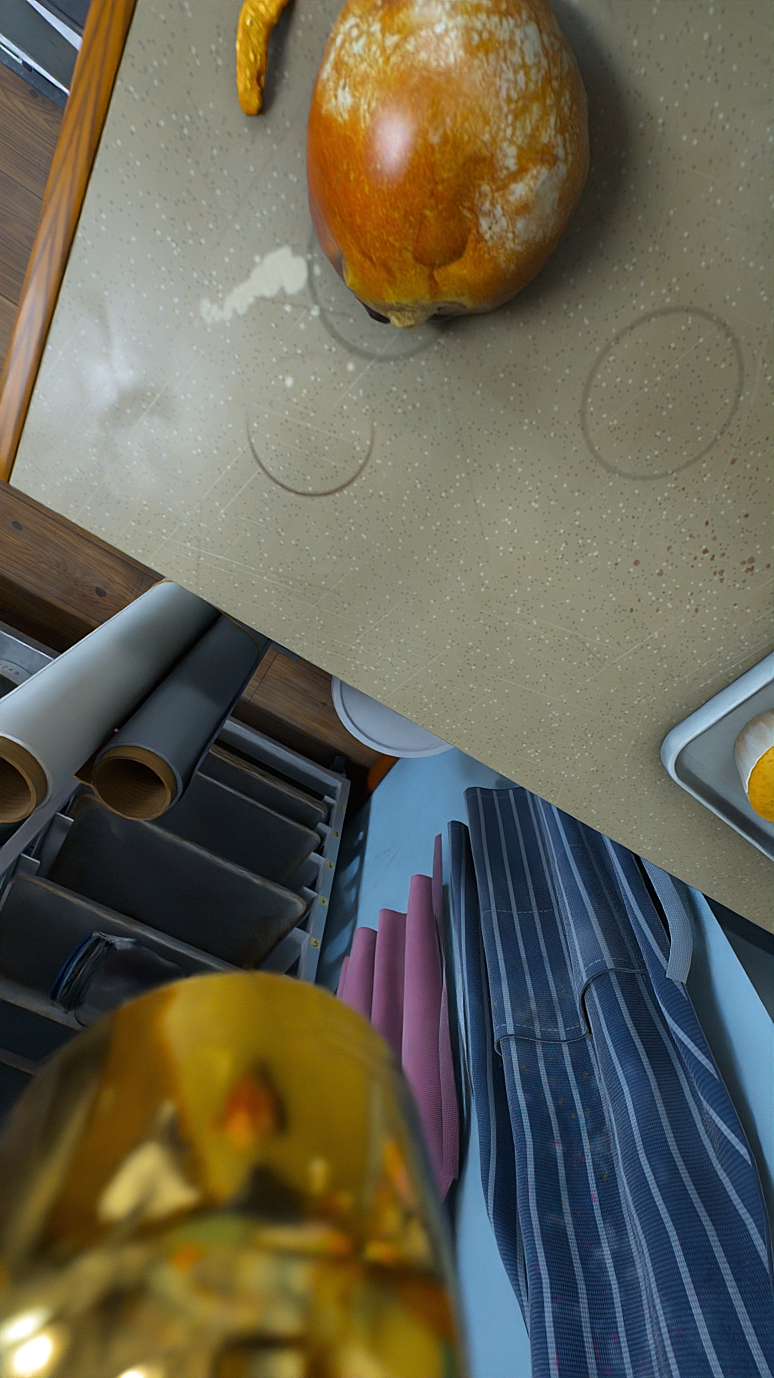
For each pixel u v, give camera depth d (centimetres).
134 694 45.5
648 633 29.6
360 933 85.9
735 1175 32.2
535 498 26.9
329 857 112.4
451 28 15.6
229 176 22.2
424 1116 54.6
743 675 29.8
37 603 132.7
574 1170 39.7
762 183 21.0
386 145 16.9
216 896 106.6
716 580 28.0
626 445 25.5
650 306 23.0
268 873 127.5
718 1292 28.2
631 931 47.5
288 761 131.4
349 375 25.1
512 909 59.3
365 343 24.5
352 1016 5.4
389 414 25.7
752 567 27.5
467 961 60.8
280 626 31.2
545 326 23.6
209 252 23.4
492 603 29.5
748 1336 26.7
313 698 138.5
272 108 21.2
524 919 58.0
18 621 135.5
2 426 27.5
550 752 33.6
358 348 24.6
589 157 19.0
